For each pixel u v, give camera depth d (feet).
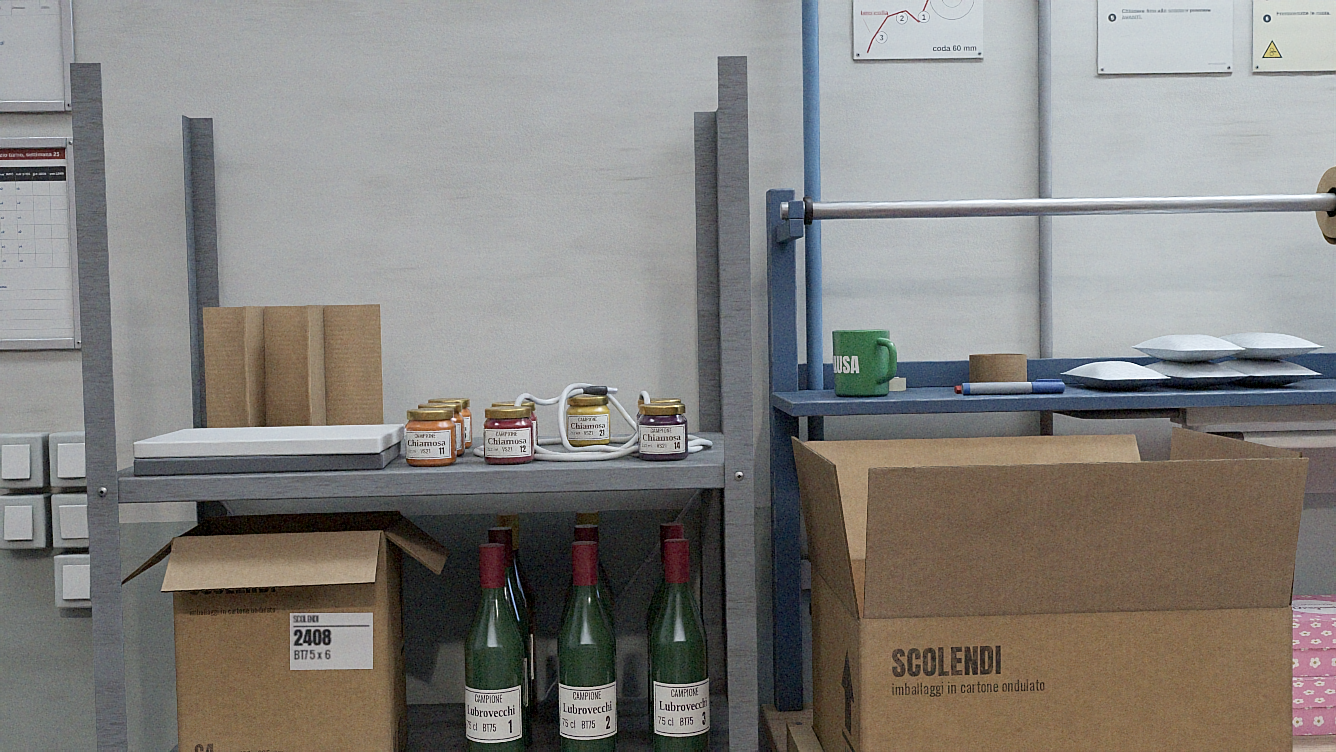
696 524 6.929
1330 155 6.982
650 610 6.051
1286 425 7.040
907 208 6.223
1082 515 4.577
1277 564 4.666
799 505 6.721
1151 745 4.717
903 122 6.878
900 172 6.889
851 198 6.885
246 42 6.717
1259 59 6.930
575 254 6.837
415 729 6.375
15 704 6.822
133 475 5.364
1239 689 4.722
